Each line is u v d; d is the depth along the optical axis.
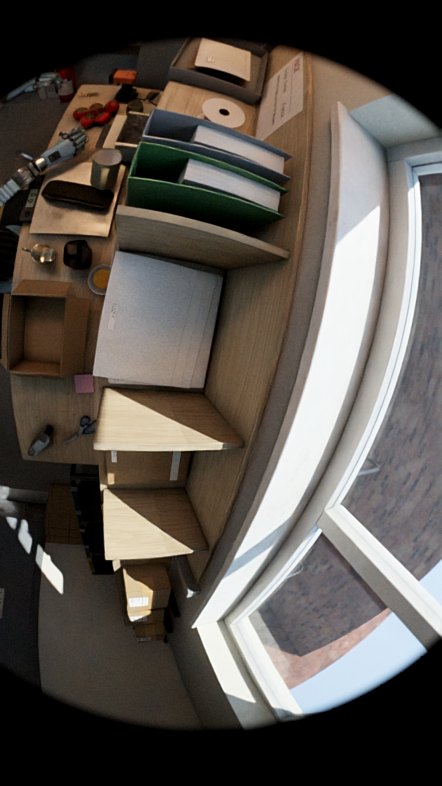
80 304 0.688
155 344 0.474
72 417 0.916
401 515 2.211
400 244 0.235
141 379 0.489
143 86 0.467
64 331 0.665
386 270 0.268
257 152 0.232
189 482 0.628
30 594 1.029
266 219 0.293
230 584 0.453
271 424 0.376
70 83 0.542
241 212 0.284
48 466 1.863
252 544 0.393
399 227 0.228
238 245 0.284
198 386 0.541
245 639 0.502
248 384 0.386
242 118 0.300
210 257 0.387
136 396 0.479
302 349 0.319
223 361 0.481
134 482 0.574
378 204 0.228
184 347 0.494
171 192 0.240
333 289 0.251
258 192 0.258
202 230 0.249
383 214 0.236
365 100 0.113
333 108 0.159
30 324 0.737
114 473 0.546
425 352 2.210
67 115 0.436
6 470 1.728
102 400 0.428
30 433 0.872
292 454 0.324
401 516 2.206
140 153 0.207
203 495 0.528
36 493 1.902
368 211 0.227
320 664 2.339
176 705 0.467
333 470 0.356
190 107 0.305
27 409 0.837
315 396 0.298
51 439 0.914
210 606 0.495
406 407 2.466
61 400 0.877
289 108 0.229
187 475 0.648
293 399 0.304
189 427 0.396
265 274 0.350
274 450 0.332
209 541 0.473
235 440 0.380
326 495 0.360
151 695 0.518
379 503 2.607
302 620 3.151
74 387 0.879
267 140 0.315
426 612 0.118
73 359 0.735
